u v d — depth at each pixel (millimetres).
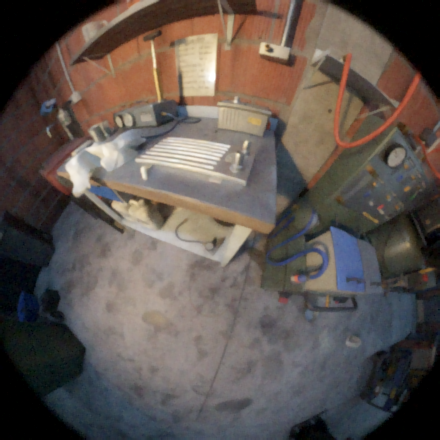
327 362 531
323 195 395
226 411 341
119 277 822
